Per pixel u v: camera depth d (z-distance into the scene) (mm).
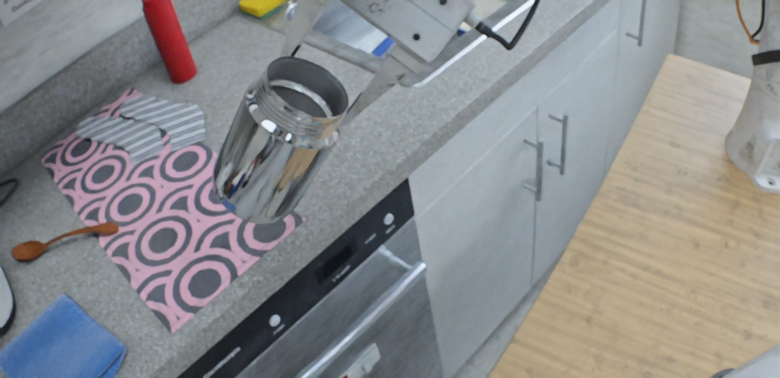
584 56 1246
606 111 1485
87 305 707
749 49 1567
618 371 655
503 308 1502
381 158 838
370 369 1043
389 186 836
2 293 681
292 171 489
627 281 742
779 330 647
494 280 1373
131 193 852
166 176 869
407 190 915
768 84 745
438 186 1010
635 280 741
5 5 834
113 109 1026
